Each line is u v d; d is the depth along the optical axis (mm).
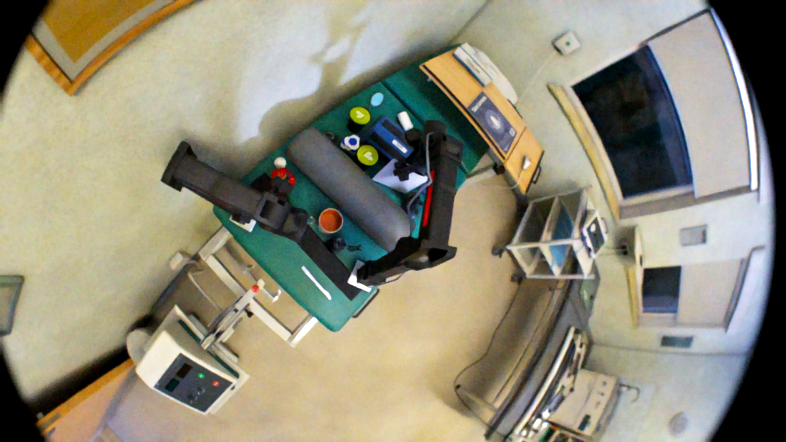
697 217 641
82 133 158
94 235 301
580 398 1830
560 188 1720
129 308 661
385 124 941
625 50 655
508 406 1128
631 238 1331
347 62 802
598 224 1223
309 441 1185
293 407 1209
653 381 1186
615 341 2135
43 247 134
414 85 1079
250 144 780
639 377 1446
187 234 843
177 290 1077
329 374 1336
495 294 1895
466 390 1543
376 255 890
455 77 921
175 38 214
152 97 268
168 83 279
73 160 162
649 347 1549
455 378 1652
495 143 939
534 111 1443
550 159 1621
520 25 1016
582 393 1864
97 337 448
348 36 632
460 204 1868
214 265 774
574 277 1393
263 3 296
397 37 874
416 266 515
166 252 754
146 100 259
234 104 519
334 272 823
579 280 1491
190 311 1090
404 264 524
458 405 1631
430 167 504
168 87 287
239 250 1264
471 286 1806
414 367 1544
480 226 1918
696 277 766
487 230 1943
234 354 1129
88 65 96
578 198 1623
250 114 624
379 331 1496
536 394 1187
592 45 760
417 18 799
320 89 852
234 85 456
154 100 277
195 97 375
